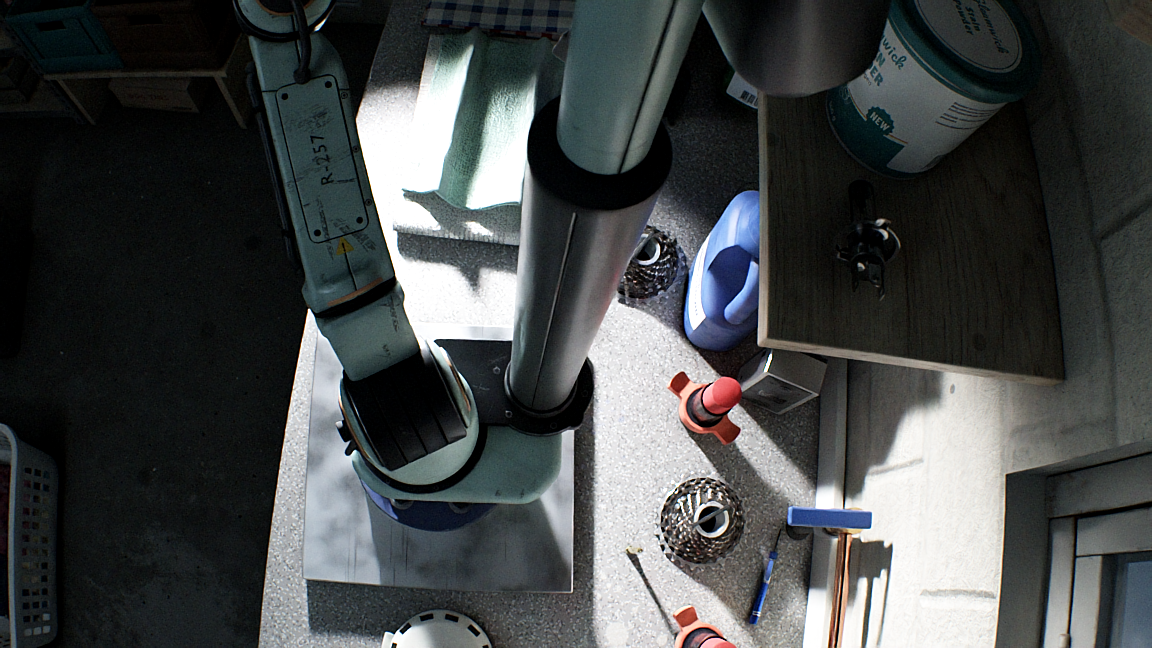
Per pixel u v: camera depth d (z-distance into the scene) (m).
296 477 0.779
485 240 0.863
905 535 0.627
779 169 0.445
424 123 0.884
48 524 1.481
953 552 0.539
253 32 0.382
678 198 0.915
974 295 0.435
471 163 0.874
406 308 0.844
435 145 0.872
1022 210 0.460
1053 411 0.438
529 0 0.972
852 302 0.424
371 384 0.472
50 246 1.731
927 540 0.586
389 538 0.756
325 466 0.770
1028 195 0.465
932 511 0.587
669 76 0.195
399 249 0.864
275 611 0.735
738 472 0.826
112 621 1.482
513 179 0.839
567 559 0.767
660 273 0.861
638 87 0.194
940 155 0.416
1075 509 0.441
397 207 0.857
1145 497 0.365
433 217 0.856
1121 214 0.375
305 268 0.435
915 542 0.606
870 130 0.419
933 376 0.624
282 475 0.778
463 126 0.874
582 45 0.187
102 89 1.829
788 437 0.842
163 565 1.542
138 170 1.817
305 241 0.430
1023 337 0.431
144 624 1.493
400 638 0.713
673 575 0.787
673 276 0.878
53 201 1.768
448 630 0.718
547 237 0.284
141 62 1.540
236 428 1.656
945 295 0.433
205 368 1.687
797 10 0.146
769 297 0.420
